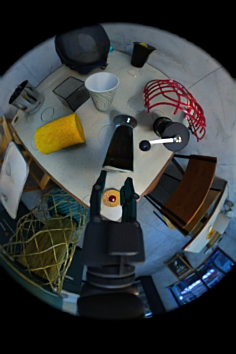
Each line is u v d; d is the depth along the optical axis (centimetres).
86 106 23.8
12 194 24.0
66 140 18.8
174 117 27.1
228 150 26.4
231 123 14.5
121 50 18.4
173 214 37.0
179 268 103.4
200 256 99.1
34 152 23.6
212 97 15.4
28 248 25.0
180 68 14.9
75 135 18.5
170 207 41.7
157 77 23.8
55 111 22.6
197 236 40.5
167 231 126.7
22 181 23.3
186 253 146.7
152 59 18.4
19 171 23.6
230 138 20.5
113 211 29.1
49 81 19.1
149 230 120.7
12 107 24.8
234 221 37.9
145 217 115.9
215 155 40.7
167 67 19.0
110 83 16.6
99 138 25.7
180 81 22.4
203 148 48.3
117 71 22.2
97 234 8.7
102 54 12.3
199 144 49.4
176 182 114.1
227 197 42.2
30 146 23.1
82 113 24.0
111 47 14.5
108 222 10.8
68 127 17.0
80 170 26.4
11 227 44.0
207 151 46.3
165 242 131.8
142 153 27.6
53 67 26.7
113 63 21.0
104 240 8.4
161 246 132.6
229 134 19.8
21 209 79.4
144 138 27.0
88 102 23.6
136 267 138.8
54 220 66.4
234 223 37.8
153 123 24.4
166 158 28.7
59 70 18.4
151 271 154.8
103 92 14.3
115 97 24.2
